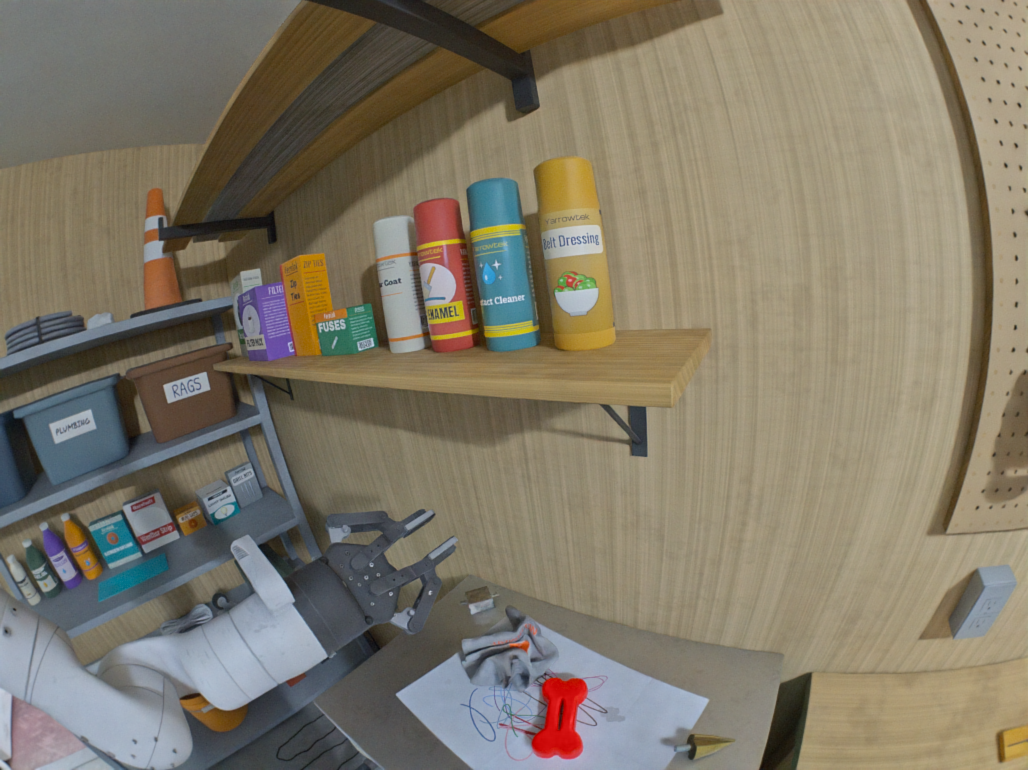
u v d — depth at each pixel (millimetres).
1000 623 189
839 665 384
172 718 109
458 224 484
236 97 343
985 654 196
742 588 473
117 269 912
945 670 246
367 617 264
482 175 546
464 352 483
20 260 537
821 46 251
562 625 638
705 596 511
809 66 270
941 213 233
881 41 203
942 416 276
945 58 156
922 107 206
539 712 450
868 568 353
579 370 320
